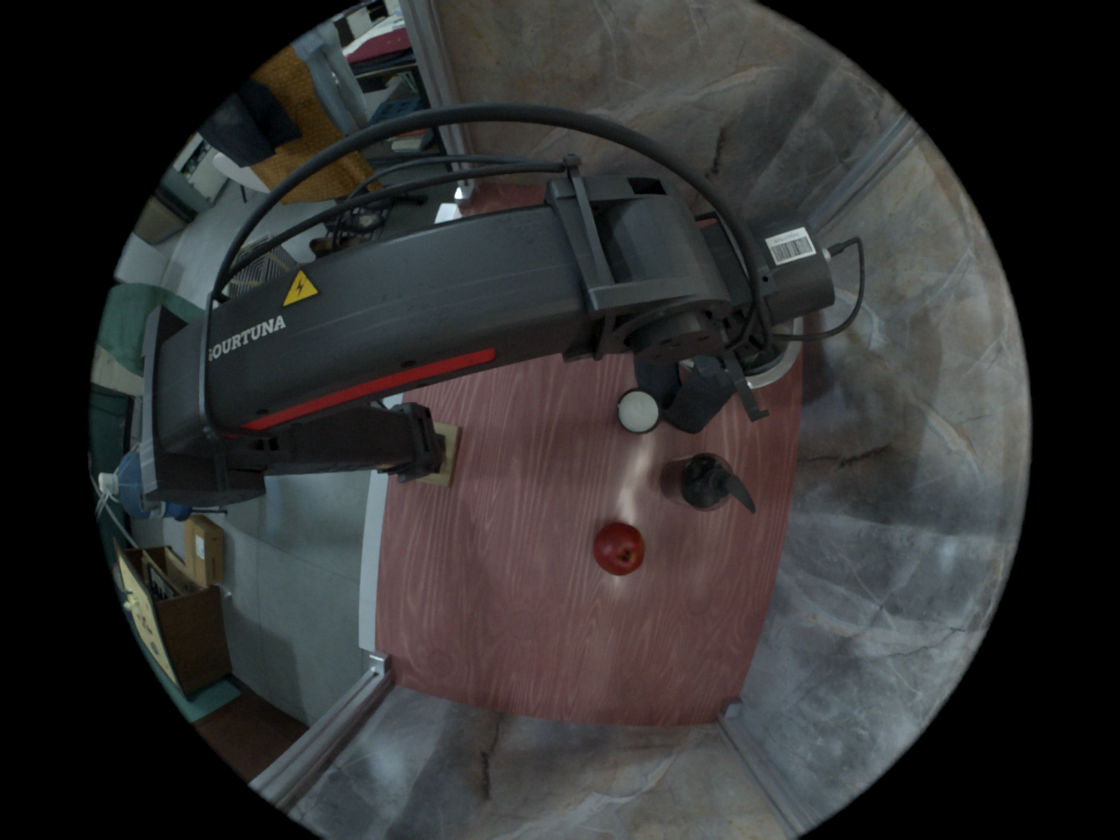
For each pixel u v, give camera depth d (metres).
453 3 0.189
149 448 0.090
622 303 0.127
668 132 0.411
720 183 0.489
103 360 0.743
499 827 0.245
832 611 0.370
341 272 0.118
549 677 0.521
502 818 0.264
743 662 0.521
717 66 0.263
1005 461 0.134
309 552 1.352
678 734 0.482
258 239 1.168
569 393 0.559
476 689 0.519
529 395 0.559
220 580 1.302
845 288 0.437
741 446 0.552
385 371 0.127
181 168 0.950
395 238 0.124
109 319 0.223
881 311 0.355
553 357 0.564
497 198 0.589
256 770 0.625
